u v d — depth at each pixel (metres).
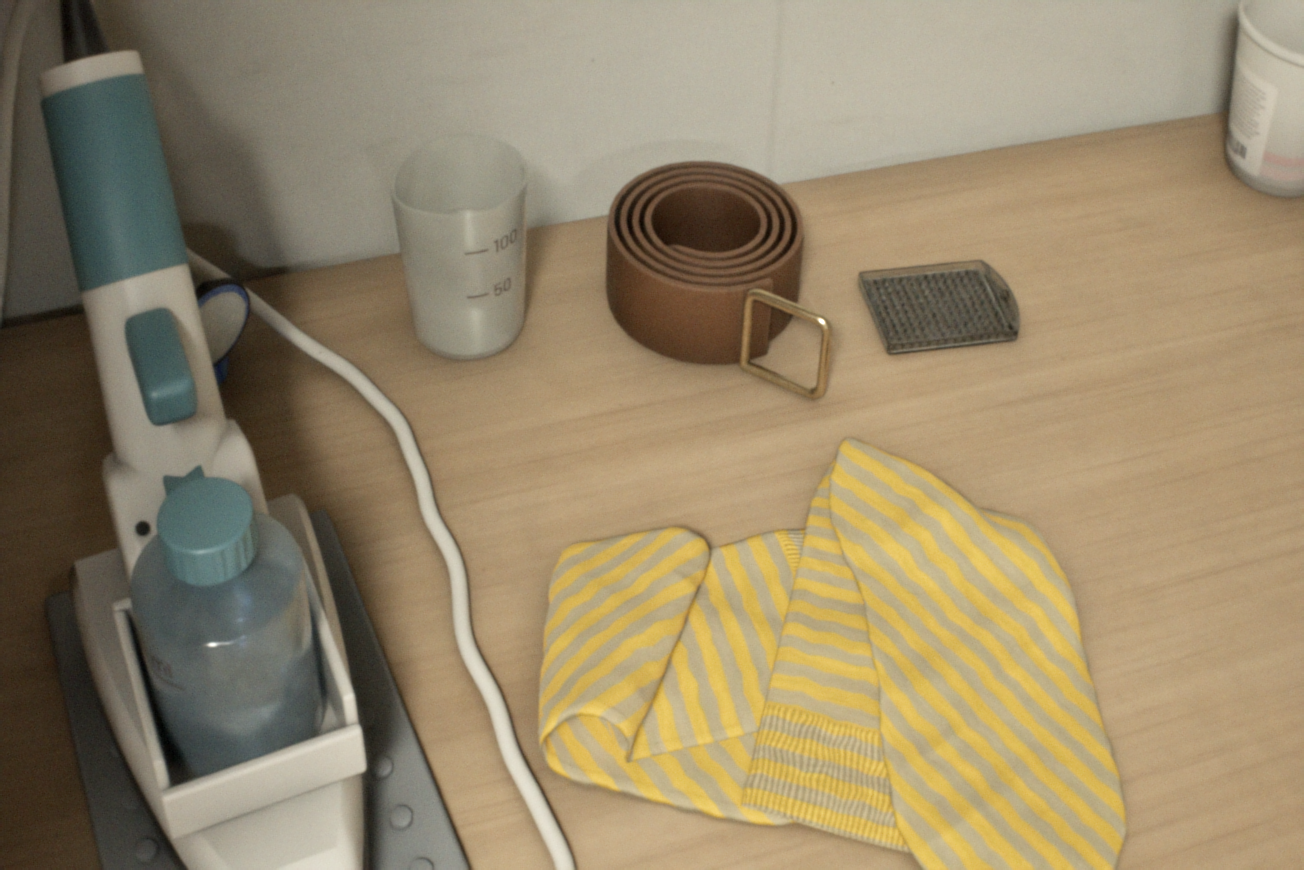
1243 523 0.638
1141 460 0.661
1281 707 0.575
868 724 0.559
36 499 0.627
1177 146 0.823
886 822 0.535
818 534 0.620
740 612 0.592
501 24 0.705
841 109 0.788
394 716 0.554
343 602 0.589
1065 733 0.562
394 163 0.728
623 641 0.558
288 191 0.719
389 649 0.582
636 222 0.699
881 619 0.588
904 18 0.768
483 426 0.663
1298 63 0.742
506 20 0.704
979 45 0.791
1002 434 0.670
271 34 0.673
